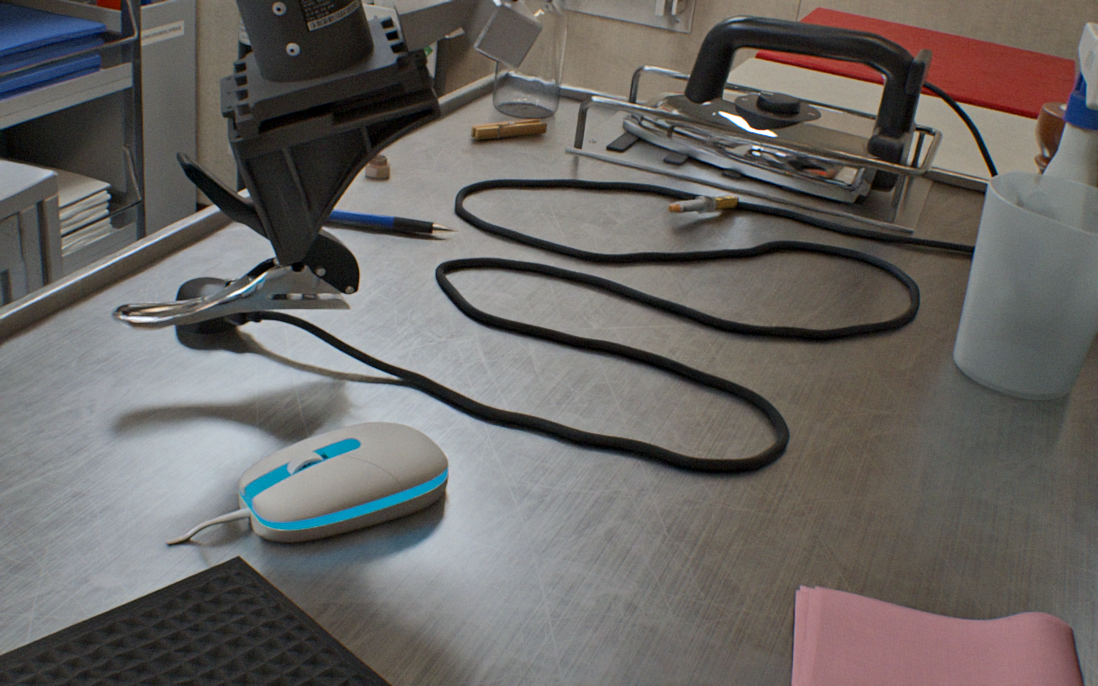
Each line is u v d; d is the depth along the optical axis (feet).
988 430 2.217
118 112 8.636
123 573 1.596
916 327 2.598
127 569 1.604
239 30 8.346
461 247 2.716
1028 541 1.898
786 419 2.175
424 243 2.713
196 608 1.537
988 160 3.193
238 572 1.615
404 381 2.149
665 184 3.252
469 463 1.936
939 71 5.381
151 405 1.982
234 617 1.531
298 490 1.693
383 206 2.888
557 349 2.323
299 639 1.510
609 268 2.700
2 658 1.412
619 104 3.302
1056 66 5.849
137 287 2.364
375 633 1.551
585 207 3.027
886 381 2.352
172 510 1.734
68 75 7.815
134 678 1.411
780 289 2.701
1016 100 5.061
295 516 1.676
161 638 1.479
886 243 3.041
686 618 1.646
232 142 1.835
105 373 2.056
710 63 3.351
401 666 1.502
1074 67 5.900
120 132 8.703
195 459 1.857
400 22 1.900
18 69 7.111
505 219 2.896
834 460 2.064
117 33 8.175
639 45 7.884
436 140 3.376
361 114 1.881
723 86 3.400
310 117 1.863
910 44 5.856
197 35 9.196
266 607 1.556
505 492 1.874
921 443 2.147
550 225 2.893
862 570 1.786
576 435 2.023
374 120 1.868
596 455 1.999
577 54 8.075
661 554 1.773
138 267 2.444
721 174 3.342
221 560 1.646
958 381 2.386
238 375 2.102
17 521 1.665
